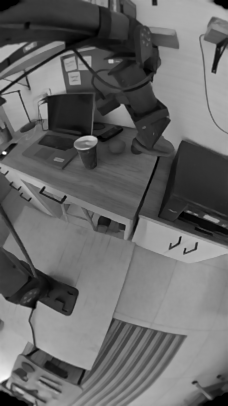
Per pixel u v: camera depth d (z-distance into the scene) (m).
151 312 0.762
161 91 0.427
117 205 0.404
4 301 0.212
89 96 0.445
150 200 0.563
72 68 0.426
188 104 0.421
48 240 0.318
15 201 1.304
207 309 0.705
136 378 0.370
